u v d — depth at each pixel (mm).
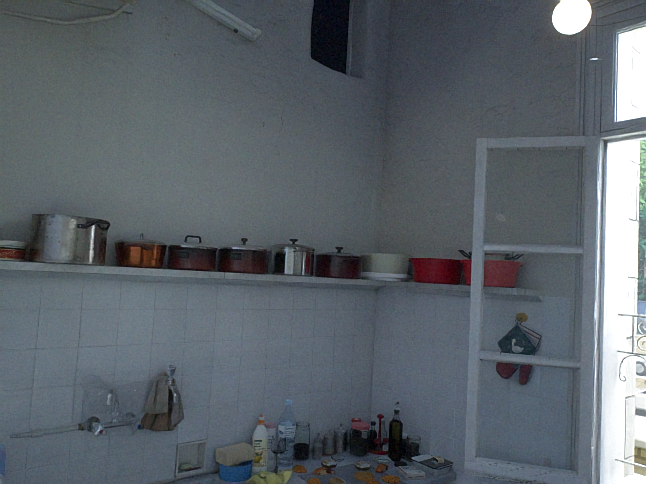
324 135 2949
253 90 2648
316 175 2909
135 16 2278
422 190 2981
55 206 2068
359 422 2892
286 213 2778
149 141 2310
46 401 2033
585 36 2287
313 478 2429
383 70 3257
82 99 2136
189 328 2414
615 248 2380
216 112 2519
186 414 2400
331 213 2978
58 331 2063
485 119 2691
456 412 2680
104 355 2173
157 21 2339
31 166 2016
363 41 3206
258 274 2361
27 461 1989
